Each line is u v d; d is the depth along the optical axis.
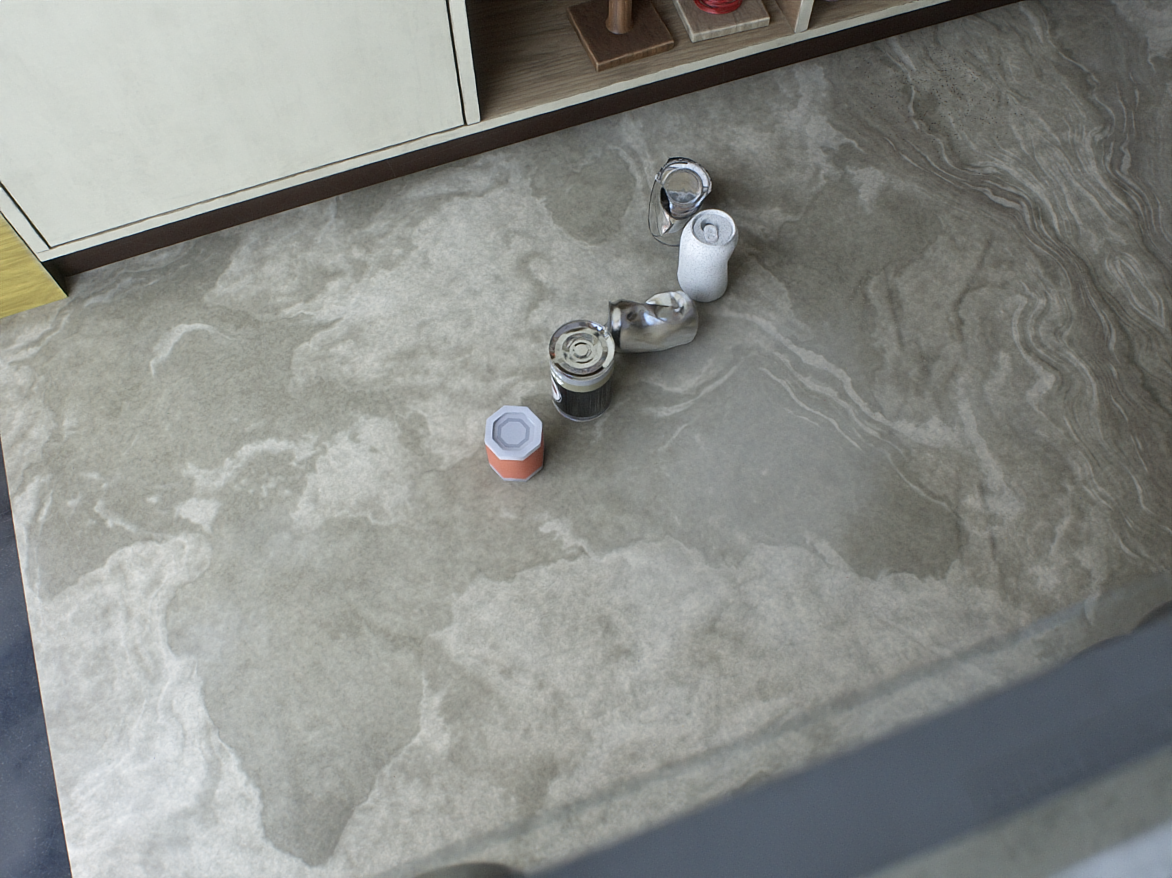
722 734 1.160
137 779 1.141
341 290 1.389
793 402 1.322
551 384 1.280
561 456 1.293
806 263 1.403
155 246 1.407
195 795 1.134
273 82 1.197
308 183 1.407
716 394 1.326
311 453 1.296
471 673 1.188
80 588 1.227
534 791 1.137
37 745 1.155
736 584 1.228
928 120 1.500
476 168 1.467
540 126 1.470
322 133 1.293
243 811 1.128
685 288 1.364
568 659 1.194
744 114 1.504
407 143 1.361
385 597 1.223
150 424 1.312
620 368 1.341
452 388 1.331
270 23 1.125
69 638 1.203
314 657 1.195
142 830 1.120
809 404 1.320
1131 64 1.544
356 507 1.267
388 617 1.214
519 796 1.134
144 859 1.108
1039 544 1.246
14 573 1.235
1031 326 1.365
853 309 1.375
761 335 1.360
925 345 1.354
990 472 1.283
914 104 1.512
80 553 1.244
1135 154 1.477
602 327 1.231
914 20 1.547
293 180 1.347
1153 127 1.497
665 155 1.475
